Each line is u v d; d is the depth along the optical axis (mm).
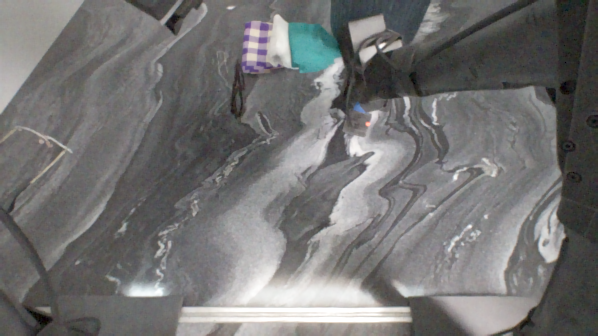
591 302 173
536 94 626
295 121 587
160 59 690
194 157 542
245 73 663
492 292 417
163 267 437
